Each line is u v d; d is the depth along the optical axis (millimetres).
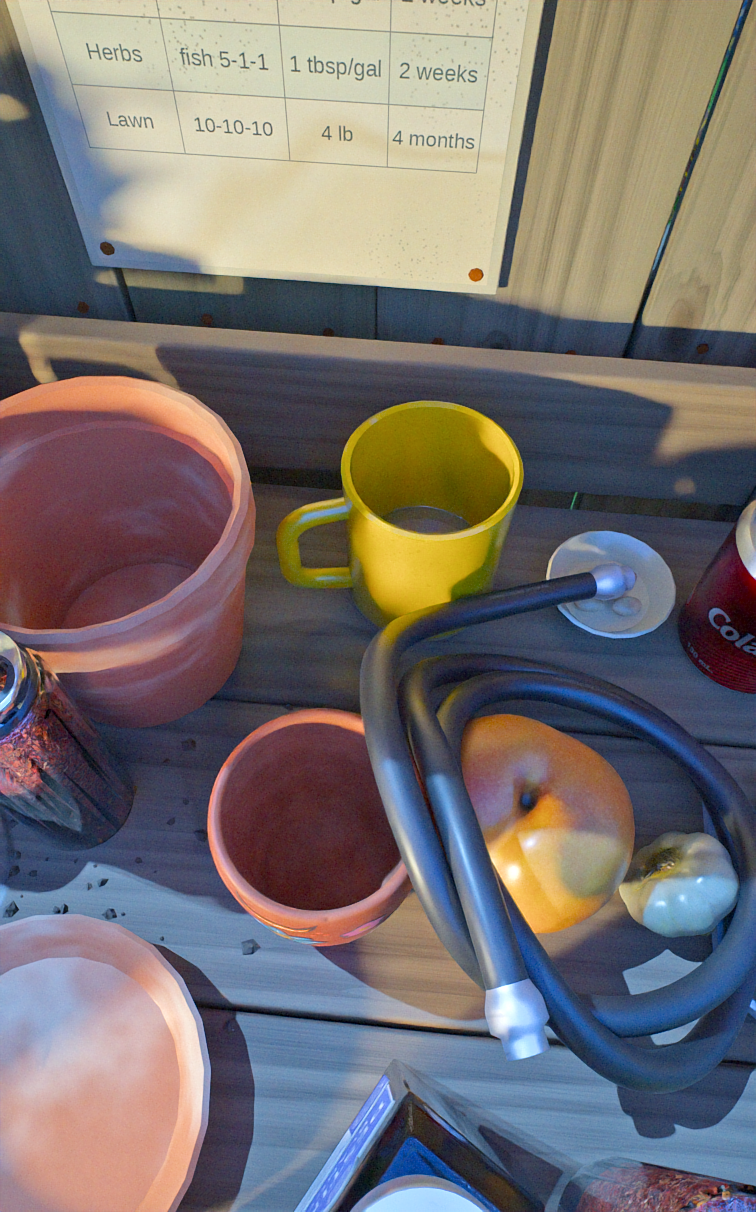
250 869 339
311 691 416
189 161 375
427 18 317
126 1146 312
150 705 377
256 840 350
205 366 423
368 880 364
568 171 371
